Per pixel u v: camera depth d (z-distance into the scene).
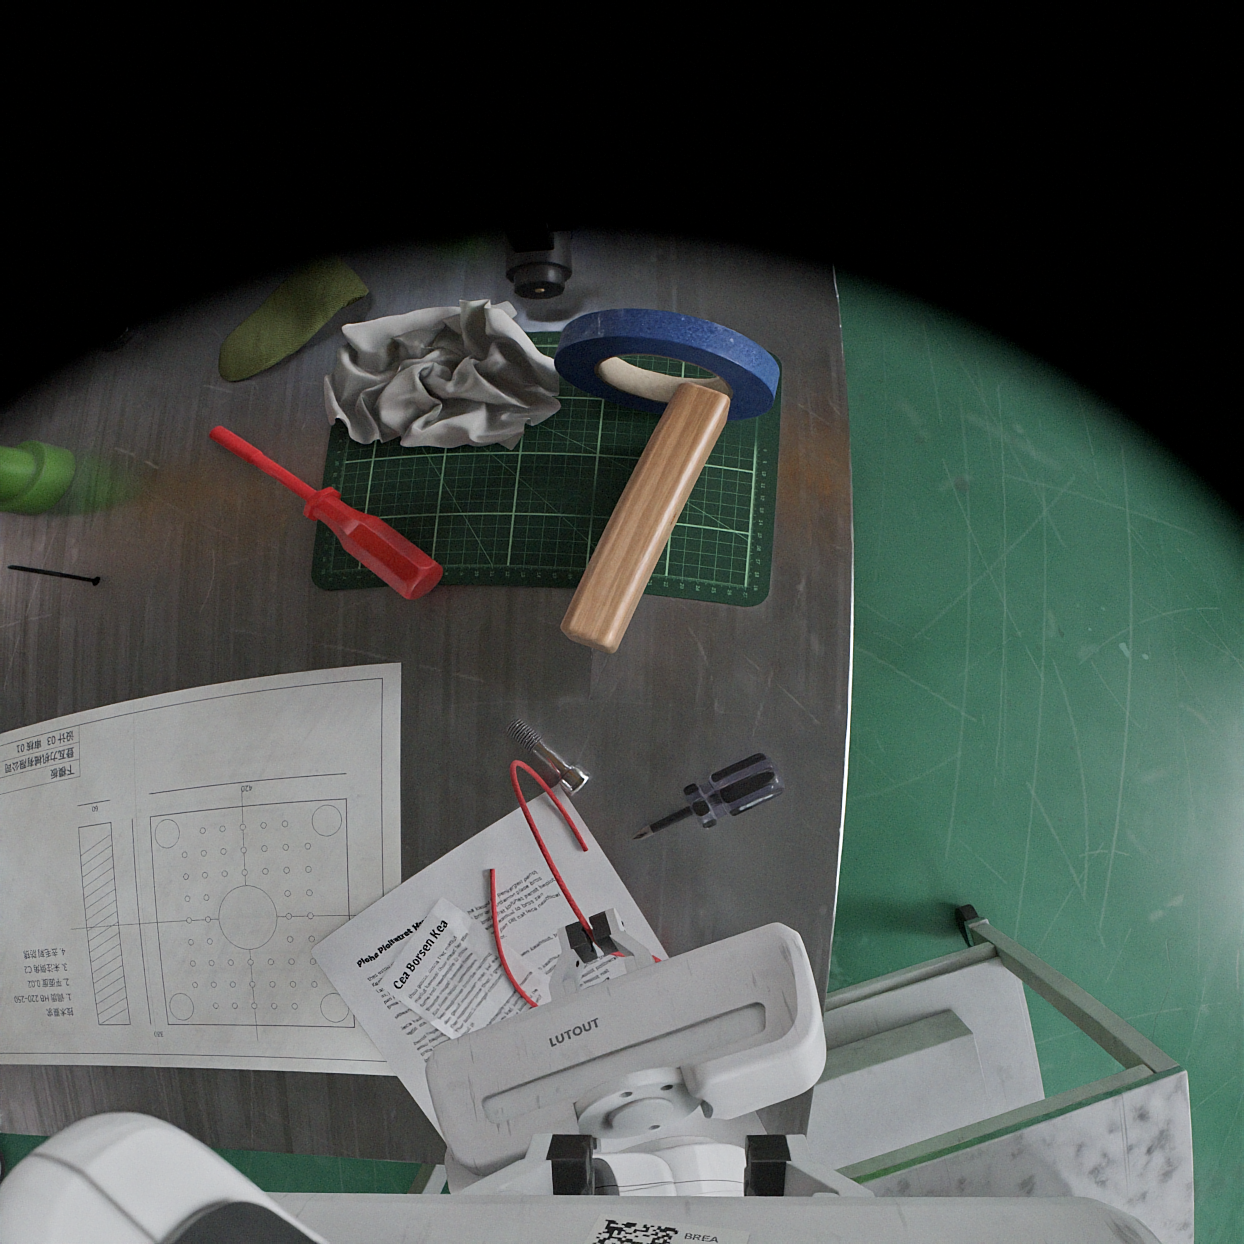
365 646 0.485
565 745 0.508
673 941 0.563
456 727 0.509
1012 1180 0.730
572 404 0.382
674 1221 0.159
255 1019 0.622
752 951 0.399
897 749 1.166
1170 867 1.160
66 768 0.534
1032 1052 1.168
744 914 0.549
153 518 0.433
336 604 0.470
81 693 0.505
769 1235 0.153
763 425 0.375
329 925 0.582
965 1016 1.145
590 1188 0.214
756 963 0.397
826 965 0.557
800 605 0.443
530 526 0.433
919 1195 0.749
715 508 0.414
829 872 0.527
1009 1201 0.158
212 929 0.591
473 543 0.442
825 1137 1.153
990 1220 0.152
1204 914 1.184
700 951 0.410
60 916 0.595
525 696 0.495
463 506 0.428
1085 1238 0.143
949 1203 0.159
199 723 0.516
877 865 1.263
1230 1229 1.466
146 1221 0.051
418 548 0.425
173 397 0.376
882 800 1.211
